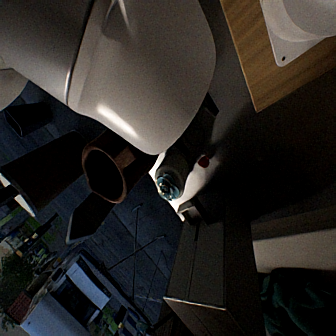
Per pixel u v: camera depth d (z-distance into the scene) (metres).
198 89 0.066
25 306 9.361
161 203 1.885
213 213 0.296
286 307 0.349
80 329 4.860
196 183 0.376
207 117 0.286
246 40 0.200
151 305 4.597
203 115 0.288
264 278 0.401
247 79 0.219
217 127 0.286
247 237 0.302
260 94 0.220
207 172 0.345
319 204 0.266
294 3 0.123
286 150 0.250
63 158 1.703
